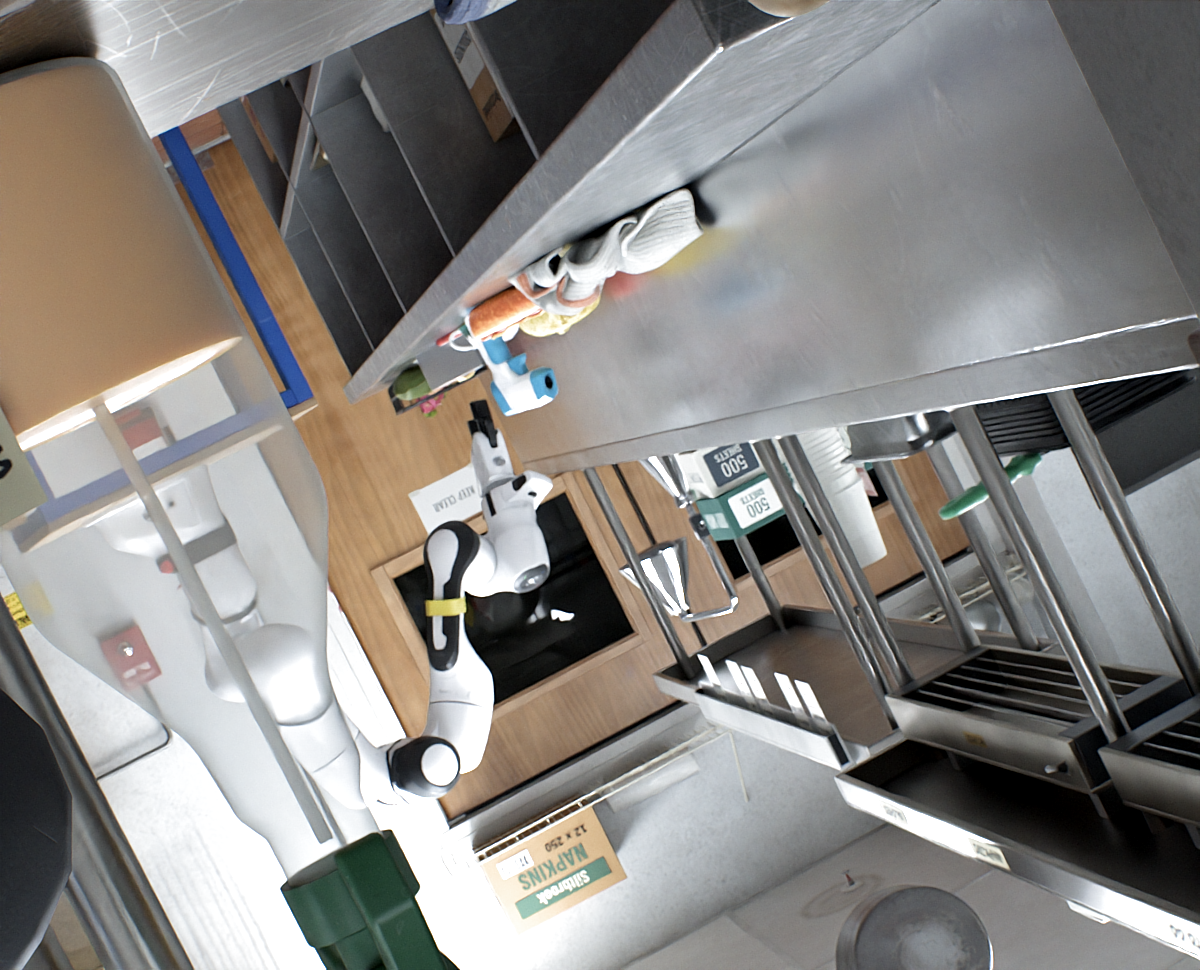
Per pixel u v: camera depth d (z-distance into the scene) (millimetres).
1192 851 2145
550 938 6718
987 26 1685
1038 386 1933
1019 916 5508
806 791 6861
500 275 2632
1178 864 2129
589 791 6746
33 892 116
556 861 6432
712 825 6809
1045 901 5525
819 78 1968
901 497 2929
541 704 6749
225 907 6555
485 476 3997
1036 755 2402
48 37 572
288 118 4317
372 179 3580
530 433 4818
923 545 2933
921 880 6171
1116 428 7276
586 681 6773
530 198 2050
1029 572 2232
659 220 2688
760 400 2849
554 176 1909
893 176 2022
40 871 116
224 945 6552
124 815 6510
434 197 2830
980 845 2403
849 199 2164
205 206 3569
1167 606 2248
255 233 6627
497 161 2845
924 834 2626
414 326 3307
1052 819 2455
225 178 6615
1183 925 1891
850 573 2917
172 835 6532
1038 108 1670
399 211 3586
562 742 6758
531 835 6401
